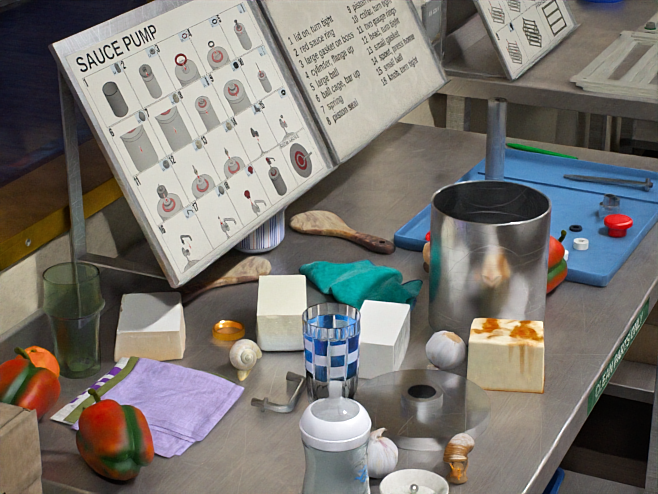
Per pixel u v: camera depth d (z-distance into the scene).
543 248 1.767
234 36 1.984
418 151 2.455
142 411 1.630
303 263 2.032
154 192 1.744
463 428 1.585
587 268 2.000
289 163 2.004
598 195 2.251
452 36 2.935
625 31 3.094
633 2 3.384
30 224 1.719
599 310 1.888
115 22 1.779
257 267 2.000
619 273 1.994
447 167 2.383
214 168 1.857
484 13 2.804
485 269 1.743
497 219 1.872
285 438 1.599
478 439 1.594
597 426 3.272
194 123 1.850
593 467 3.115
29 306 1.761
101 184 1.842
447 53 2.925
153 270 1.768
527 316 1.784
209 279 1.958
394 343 1.701
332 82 2.163
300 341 1.779
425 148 2.469
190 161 1.820
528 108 3.580
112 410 1.513
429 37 2.686
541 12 3.044
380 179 2.334
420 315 1.878
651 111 2.704
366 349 1.705
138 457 1.494
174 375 1.697
